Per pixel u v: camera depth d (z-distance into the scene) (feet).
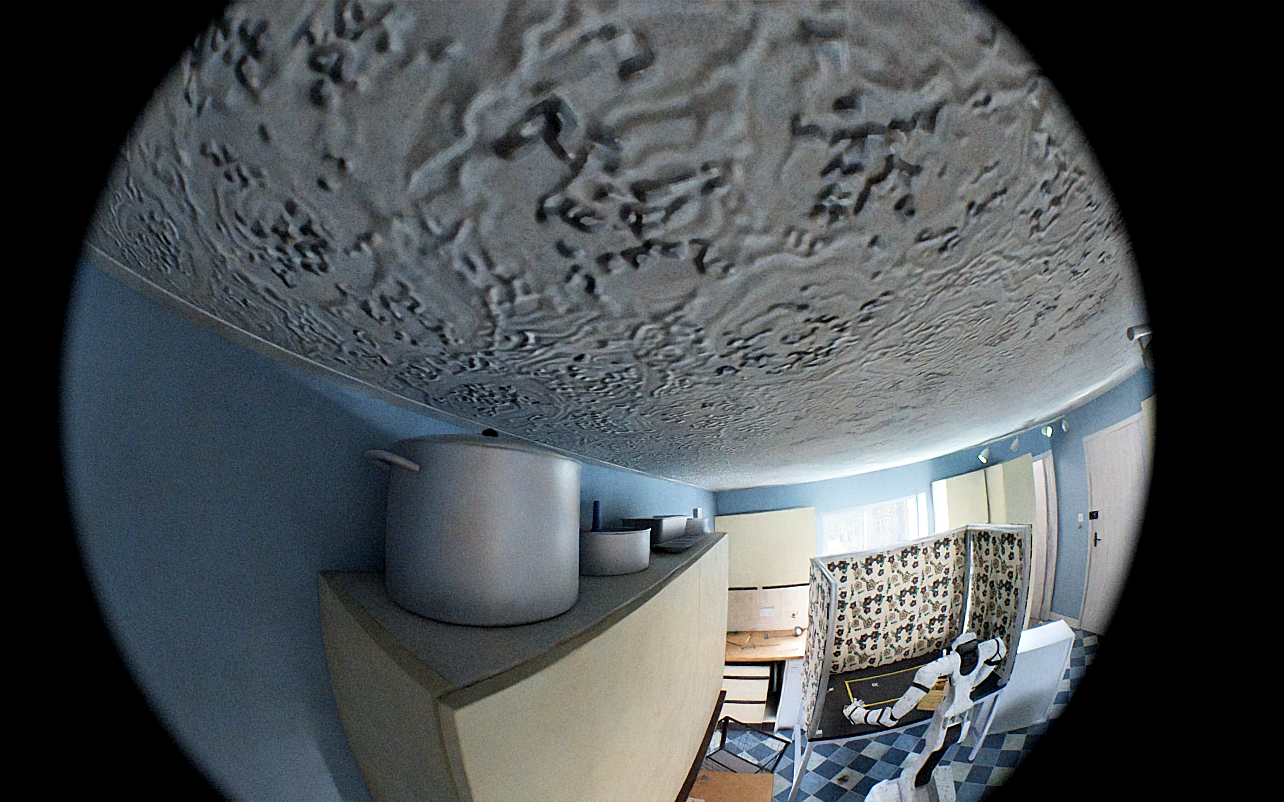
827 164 0.273
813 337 0.712
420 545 0.728
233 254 0.285
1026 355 0.518
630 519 2.537
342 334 0.670
